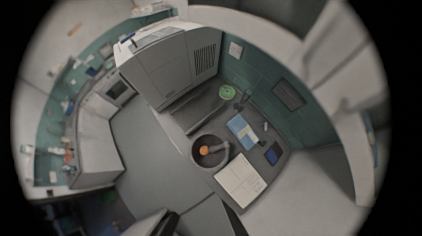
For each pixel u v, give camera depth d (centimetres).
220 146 42.9
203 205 112.1
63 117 65.3
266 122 54.8
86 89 83.5
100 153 90.7
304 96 27.2
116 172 106.0
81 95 80.6
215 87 67.4
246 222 31.6
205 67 55.4
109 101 130.5
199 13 13.7
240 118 54.4
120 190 114.9
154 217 85.0
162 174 129.2
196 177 127.8
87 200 91.4
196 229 95.9
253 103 61.9
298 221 12.8
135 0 50.0
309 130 31.9
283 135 52.5
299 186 25.8
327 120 20.3
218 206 110.7
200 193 119.2
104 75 91.8
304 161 34.0
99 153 88.8
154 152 140.9
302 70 8.4
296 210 17.5
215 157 47.8
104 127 129.8
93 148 82.0
